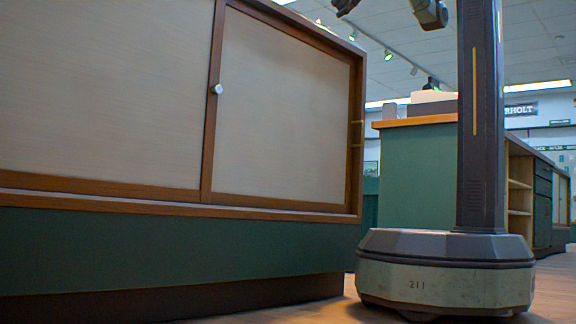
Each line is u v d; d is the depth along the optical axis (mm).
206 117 1233
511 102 10376
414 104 2952
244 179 1370
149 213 1083
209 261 1217
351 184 1785
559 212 4957
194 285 1237
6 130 857
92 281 970
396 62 8646
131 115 1069
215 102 1257
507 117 10400
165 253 1115
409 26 6967
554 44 7122
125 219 1037
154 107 1118
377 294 1387
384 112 3076
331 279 1706
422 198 2783
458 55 1485
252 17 1411
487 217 1371
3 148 852
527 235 3749
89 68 991
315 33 1607
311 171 1610
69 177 947
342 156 1755
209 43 1252
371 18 6789
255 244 1348
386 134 2992
